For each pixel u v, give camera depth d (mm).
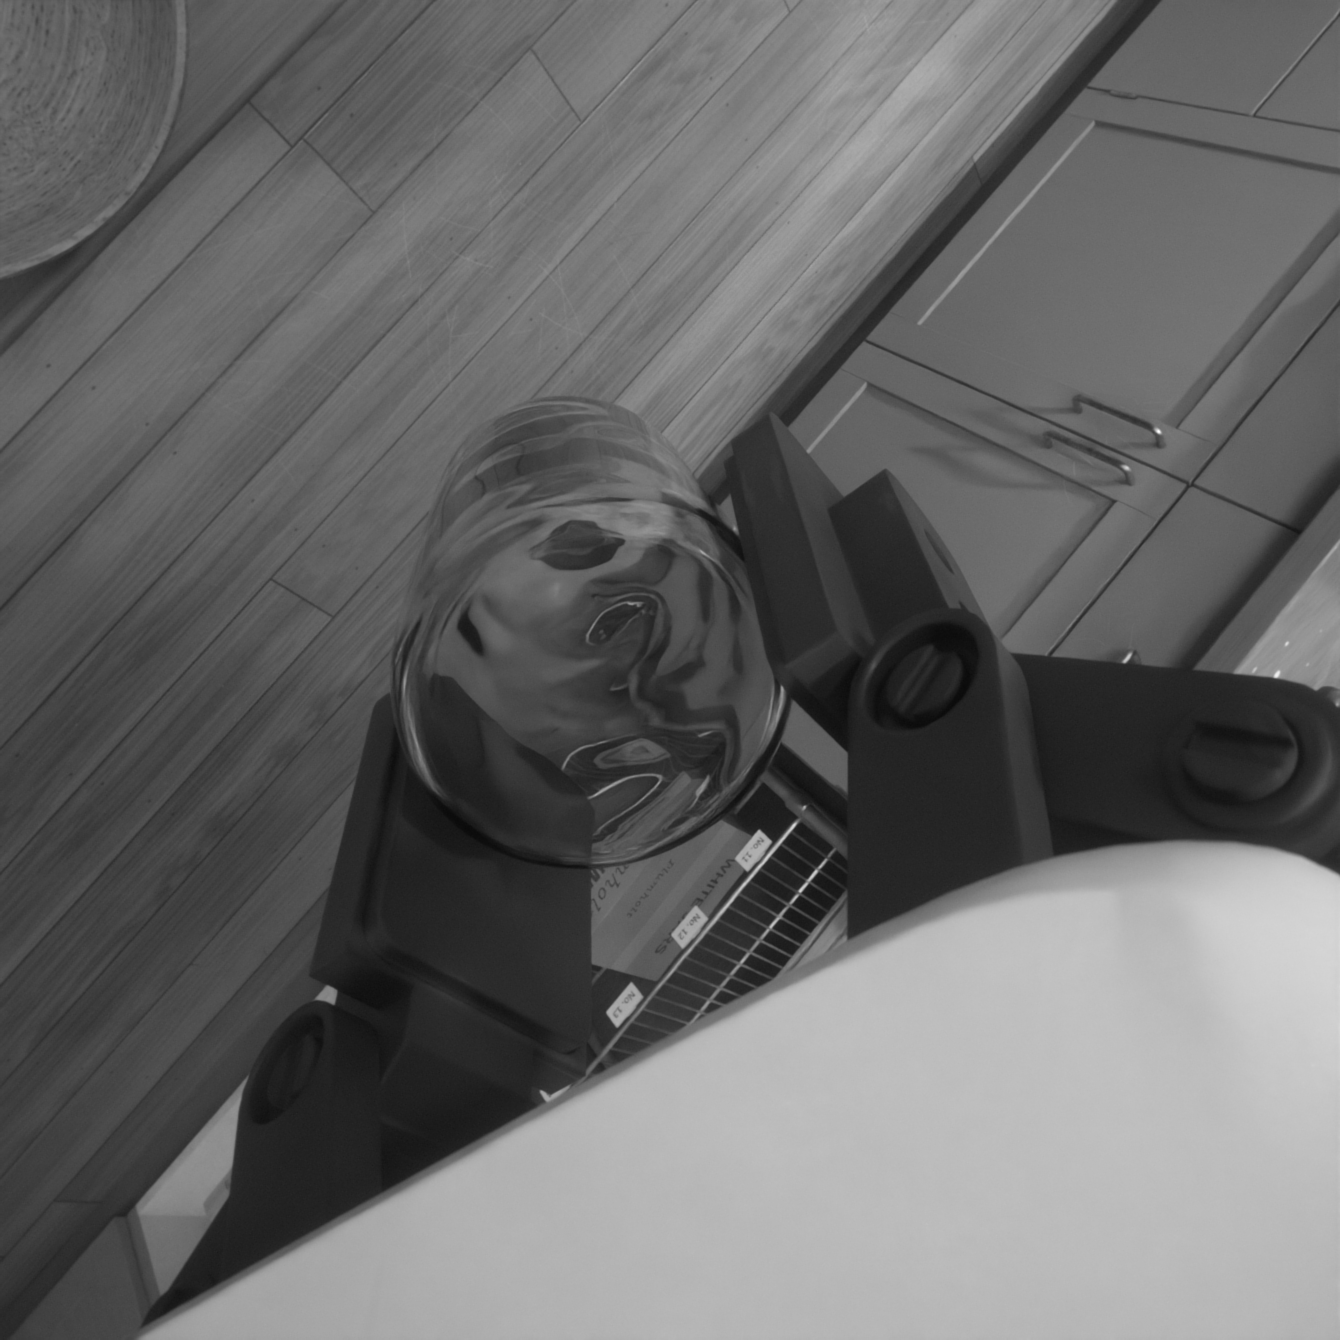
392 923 96
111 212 225
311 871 1585
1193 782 61
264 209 1122
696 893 1718
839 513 102
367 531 1378
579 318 1429
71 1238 1620
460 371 1354
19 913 1321
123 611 1227
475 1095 97
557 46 1237
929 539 104
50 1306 1511
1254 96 1528
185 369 1147
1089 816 64
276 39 275
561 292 1393
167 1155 1613
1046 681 73
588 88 1285
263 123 1083
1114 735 67
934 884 62
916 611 86
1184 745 63
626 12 1270
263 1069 94
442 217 1246
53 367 1067
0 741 1208
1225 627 1113
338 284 1207
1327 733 59
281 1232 78
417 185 1210
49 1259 1617
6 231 226
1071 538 1322
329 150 1135
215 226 1100
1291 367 1287
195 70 267
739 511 101
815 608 81
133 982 1477
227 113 276
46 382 1070
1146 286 1460
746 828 1779
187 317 1124
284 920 1596
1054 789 67
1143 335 1422
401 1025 94
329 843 1582
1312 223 1385
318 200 1151
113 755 1302
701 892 1727
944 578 93
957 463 1461
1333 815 56
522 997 105
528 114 1253
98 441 1126
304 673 1418
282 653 1383
